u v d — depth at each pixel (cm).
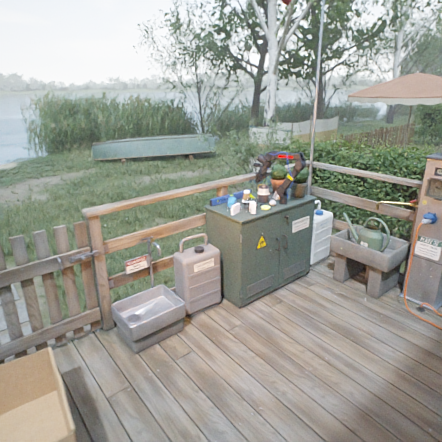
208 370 218.7
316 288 302.9
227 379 212.0
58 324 231.0
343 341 241.2
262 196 283.1
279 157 271.1
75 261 226.8
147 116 1410.4
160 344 241.1
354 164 488.2
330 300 287.1
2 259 202.1
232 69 1356.5
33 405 197.7
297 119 1852.5
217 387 206.5
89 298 242.2
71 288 232.3
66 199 680.3
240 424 184.1
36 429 184.5
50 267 217.9
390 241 301.7
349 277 315.8
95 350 237.3
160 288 268.6
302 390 203.6
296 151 571.1
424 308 274.6
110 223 588.3
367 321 260.7
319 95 1714.5
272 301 285.8
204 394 203.9
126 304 253.3
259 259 273.4
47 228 572.2
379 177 296.4
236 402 196.7
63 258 221.4
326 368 218.8
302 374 214.5
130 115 1394.3
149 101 1472.4
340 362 223.3
